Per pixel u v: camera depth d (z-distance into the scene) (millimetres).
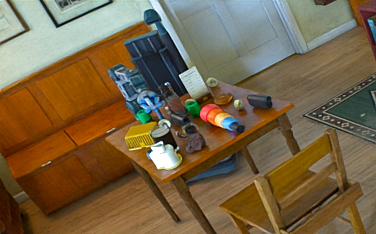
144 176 2854
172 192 3365
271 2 4438
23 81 3668
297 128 3515
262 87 4304
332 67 4162
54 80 3779
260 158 3351
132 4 3882
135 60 3278
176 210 3163
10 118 3729
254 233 2703
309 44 4614
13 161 3687
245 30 4438
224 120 2335
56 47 3754
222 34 4363
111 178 3732
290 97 3962
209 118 2400
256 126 2312
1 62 3623
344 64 4130
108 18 3843
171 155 2211
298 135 3430
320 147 1901
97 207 3524
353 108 3462
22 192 3976
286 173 1851
